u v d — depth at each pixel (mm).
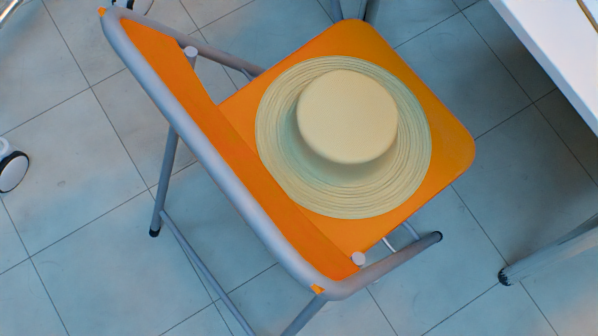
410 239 1482
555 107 1597
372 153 985
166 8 1656
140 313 1413
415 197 1054
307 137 993
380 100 1013
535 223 1501
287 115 1088
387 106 1010
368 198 1049
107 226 1472
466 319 1428
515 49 1646
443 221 1497
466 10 1678
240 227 1480
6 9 1332
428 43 1644
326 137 992
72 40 1620
